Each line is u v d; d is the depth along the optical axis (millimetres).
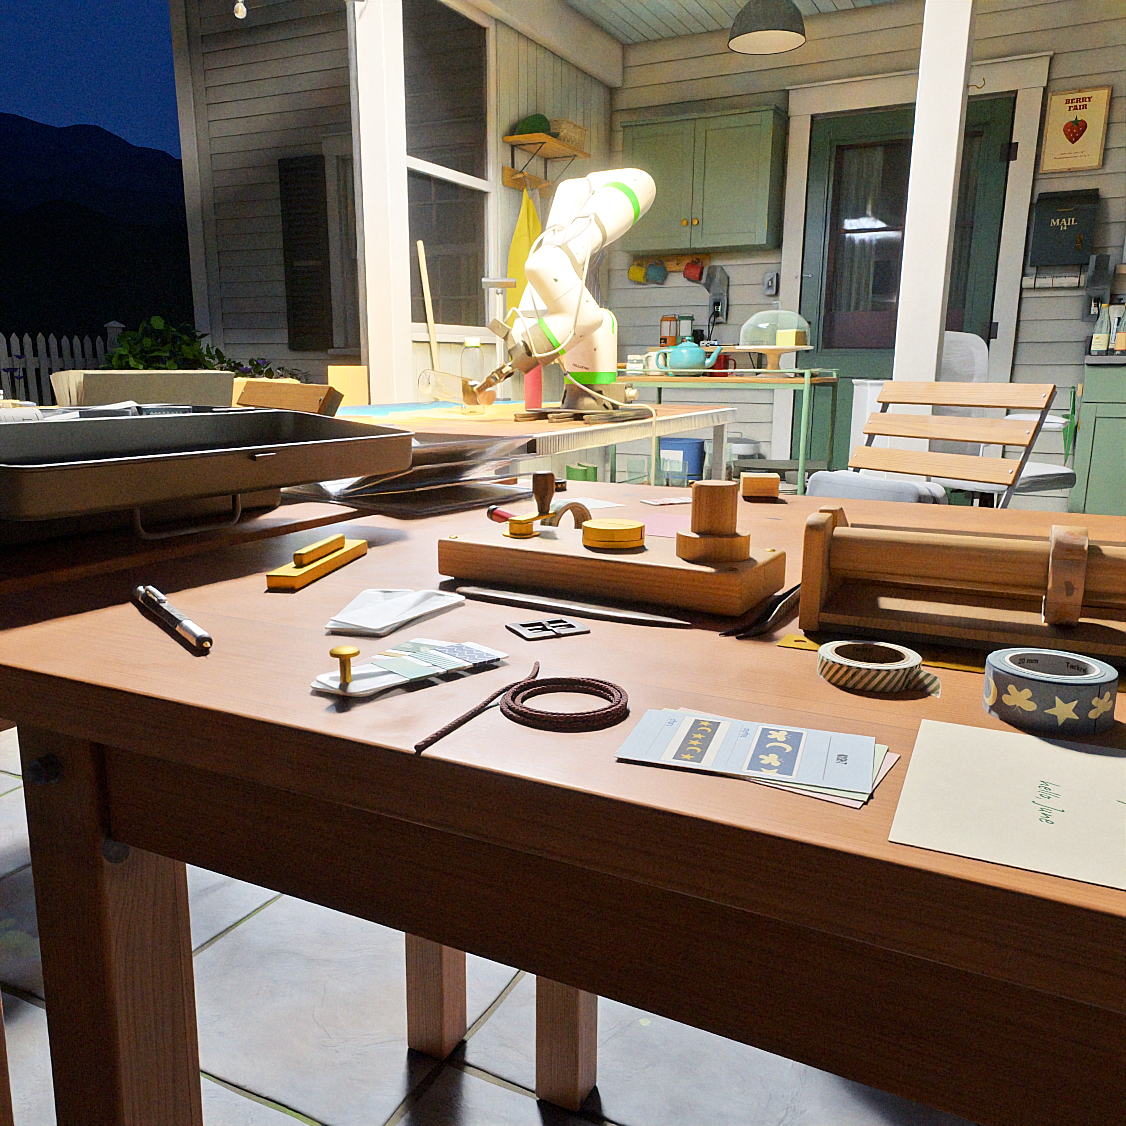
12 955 1473
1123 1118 314
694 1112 1171
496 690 409
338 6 5933
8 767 2137
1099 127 4314
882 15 4627
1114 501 4100
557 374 5038
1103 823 295
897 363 2895
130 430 760
